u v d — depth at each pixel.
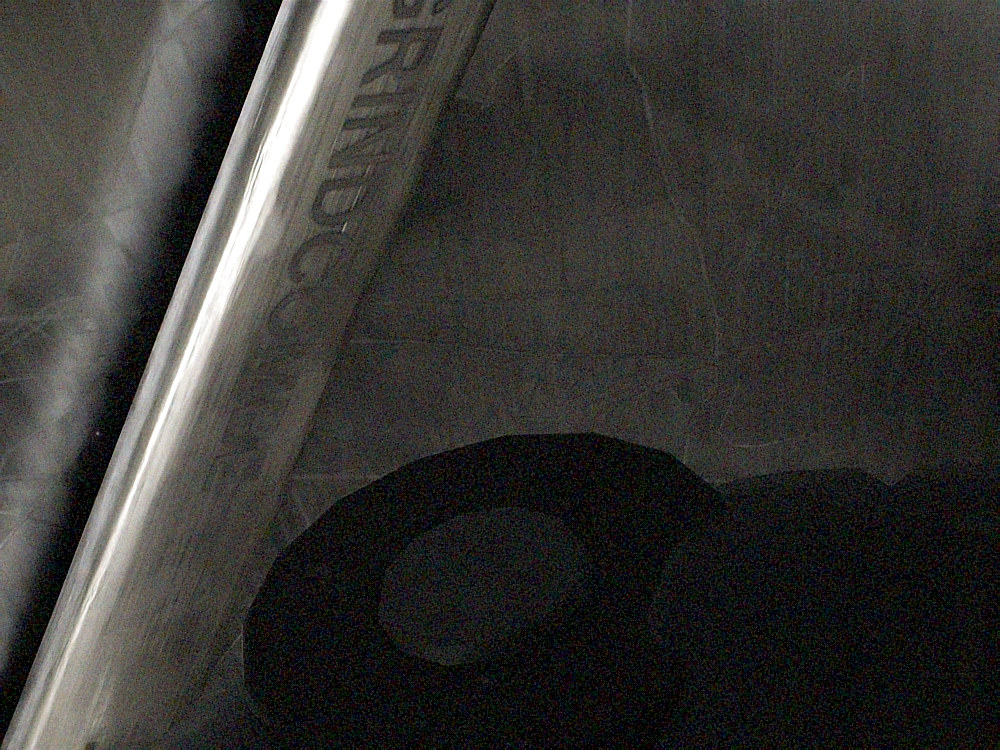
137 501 0.136
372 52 0.115
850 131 0.156
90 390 0.135
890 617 0.052
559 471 0.062
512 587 0.057
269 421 0.136
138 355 0.135
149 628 0.148
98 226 0.124
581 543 0.058
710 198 0.153
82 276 0.127
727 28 0.139
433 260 0.143
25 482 0.139
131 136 0.120
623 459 0.061
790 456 0.191
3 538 0.142
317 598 0.060
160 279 0.130
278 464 0.140
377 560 0.061
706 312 0.165
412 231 0.139
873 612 0.053
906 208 0.168
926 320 0.184
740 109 0.147
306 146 0.118
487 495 0.062
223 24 0.117
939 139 0.163
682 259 0.158
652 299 0.160
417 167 0.124
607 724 0.053
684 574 0.056
